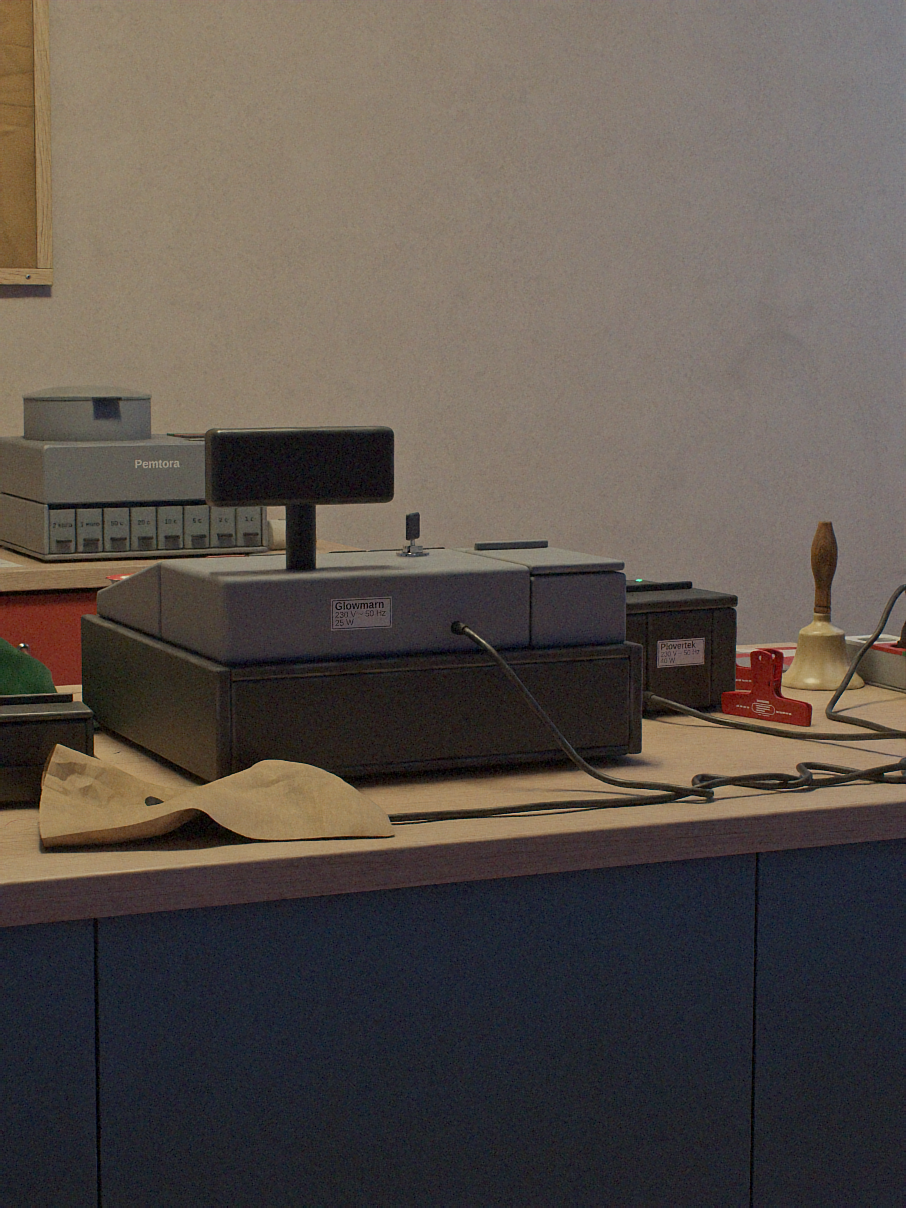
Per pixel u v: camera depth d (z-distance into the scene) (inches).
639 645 78.02
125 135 153.24
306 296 159.22
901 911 73.81
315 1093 66.63
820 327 175.13
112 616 83.24
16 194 150.33
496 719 76.21
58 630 138.53
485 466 165.69
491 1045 68.66
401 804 71.50
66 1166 63.97
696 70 168.90
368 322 161.15
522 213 164.77
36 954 63.02
